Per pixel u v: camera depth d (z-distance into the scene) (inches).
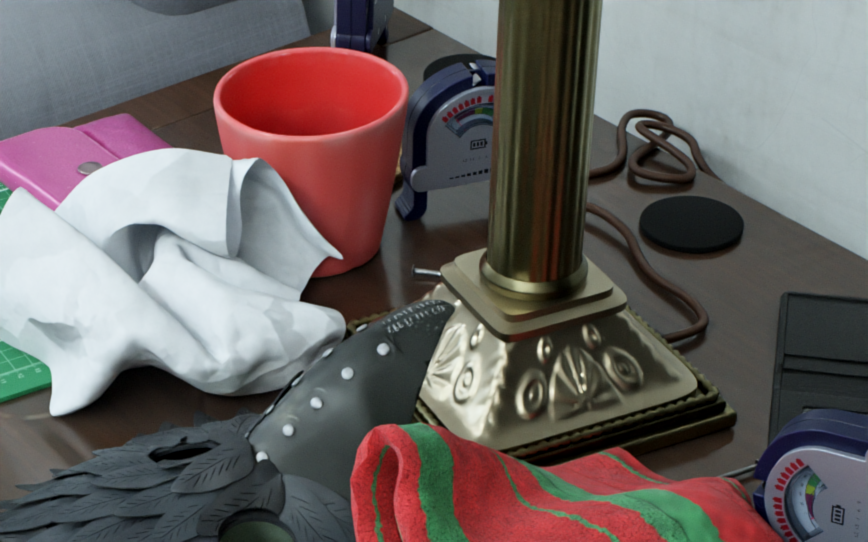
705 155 50.85
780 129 48.39
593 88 37.26
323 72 45.85
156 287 41.76
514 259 39.01
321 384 35.18
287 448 35.29
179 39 57.23
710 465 39.52
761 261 45.05
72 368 41.50
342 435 35.16
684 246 45.37
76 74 55.93
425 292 44.72
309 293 44.90
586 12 35.91
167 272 41.63
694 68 49.99
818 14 46.05
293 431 35.20
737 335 42.89
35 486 38.61
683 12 49.57
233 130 43.24
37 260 40.90
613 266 45.18
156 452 37.42
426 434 34.48
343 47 51.39
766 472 36.33
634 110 50.38
